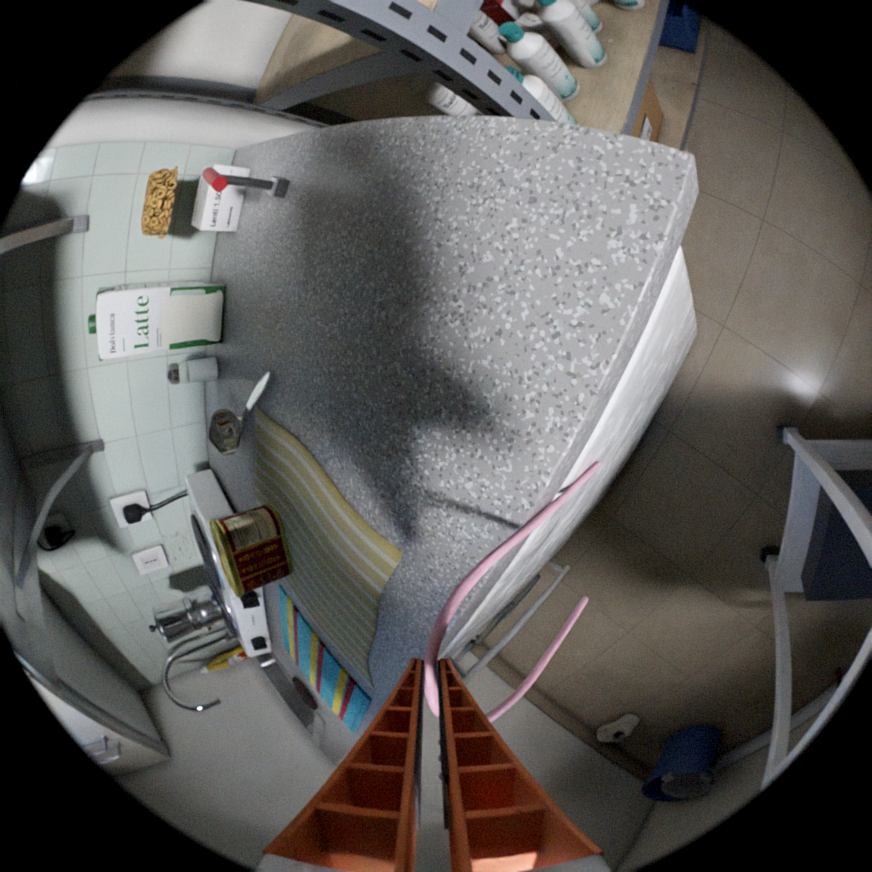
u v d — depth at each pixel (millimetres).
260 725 874
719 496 794
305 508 343
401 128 178
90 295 327
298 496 349
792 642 611
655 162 101
